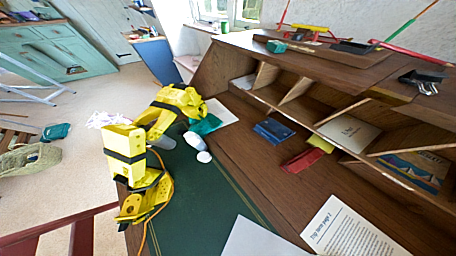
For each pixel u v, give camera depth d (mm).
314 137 356
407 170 236
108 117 836
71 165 1006
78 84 1914
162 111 183
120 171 167
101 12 1754
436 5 182
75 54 1745
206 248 210
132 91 1761
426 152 261
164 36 1280
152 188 239
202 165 311
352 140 284
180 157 327
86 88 1830
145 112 184
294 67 197
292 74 404
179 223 233
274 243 212
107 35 1982
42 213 786
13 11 1413
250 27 826
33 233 272
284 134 314
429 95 133
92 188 885
